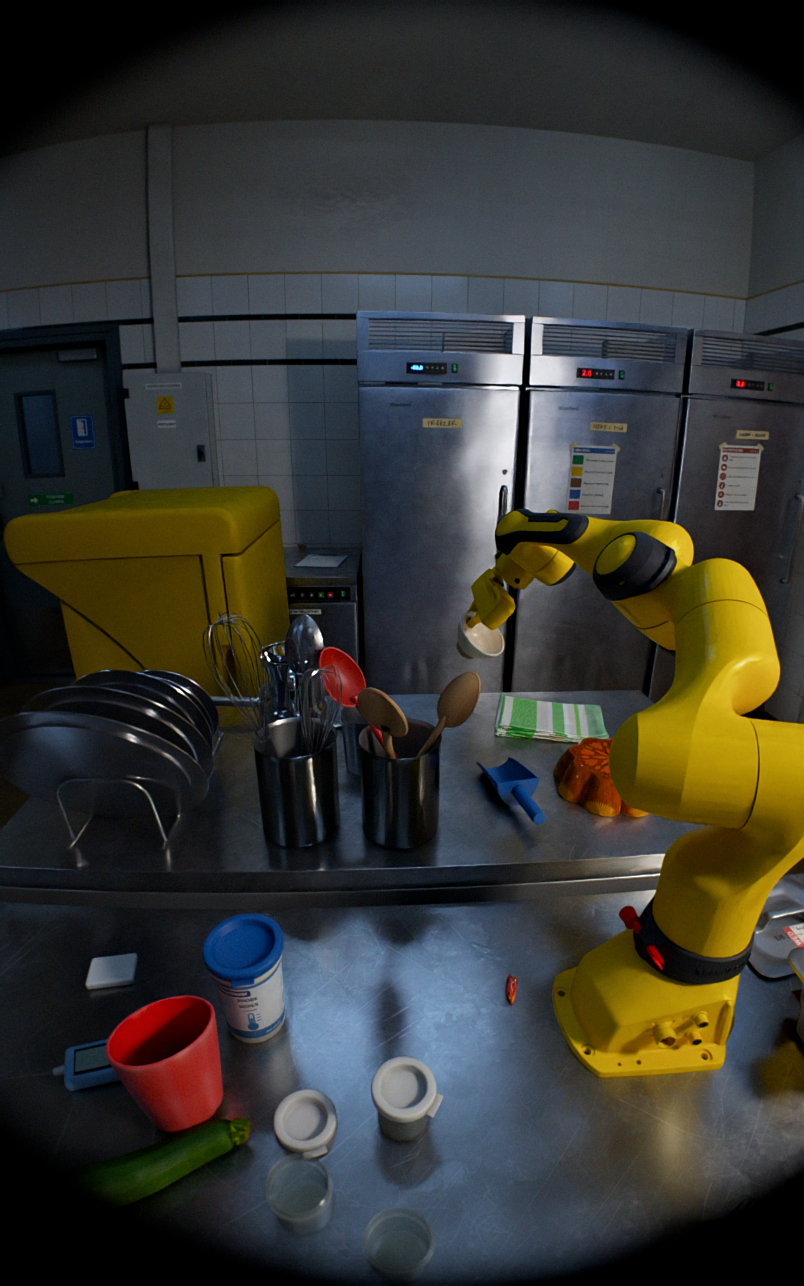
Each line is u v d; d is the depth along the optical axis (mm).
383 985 686
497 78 2295
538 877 842
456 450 2453
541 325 2309
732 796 501
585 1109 535
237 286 2929
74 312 2895
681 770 512
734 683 570
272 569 2132
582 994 625
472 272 2996
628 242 2985
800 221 2571
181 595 1653
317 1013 645
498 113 2619
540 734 1171
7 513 3317
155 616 1665
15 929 728
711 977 560
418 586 2639
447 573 2628
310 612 2643
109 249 2813
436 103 2538
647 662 2922
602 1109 534
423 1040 615
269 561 2076
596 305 3083
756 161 2828
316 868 815
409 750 937
